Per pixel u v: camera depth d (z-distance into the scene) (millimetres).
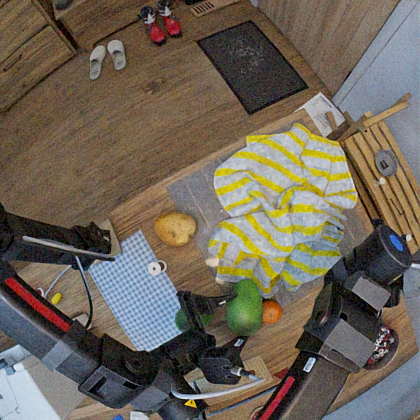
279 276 588
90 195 1369
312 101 1418
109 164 1385
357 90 1169
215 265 597
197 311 379
